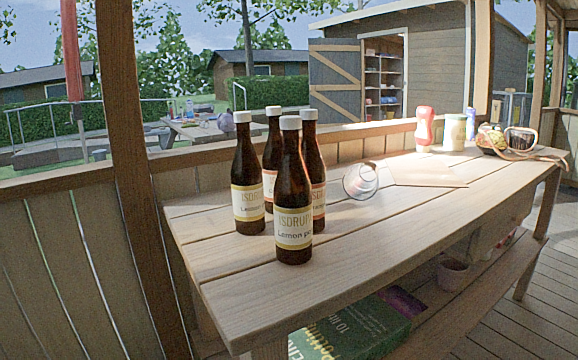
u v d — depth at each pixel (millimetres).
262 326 337
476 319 823
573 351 920
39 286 666
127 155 687
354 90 5838
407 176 833
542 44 1941
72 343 743
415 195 703
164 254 796
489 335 1158
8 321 632
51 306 693
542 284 1402
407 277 1092
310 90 5725
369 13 4808
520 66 4802
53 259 675
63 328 721
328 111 5910
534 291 1364
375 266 440
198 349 816
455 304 909
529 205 812
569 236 1824
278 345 379
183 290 890
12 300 631
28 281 648
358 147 1095
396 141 1196
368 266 442
